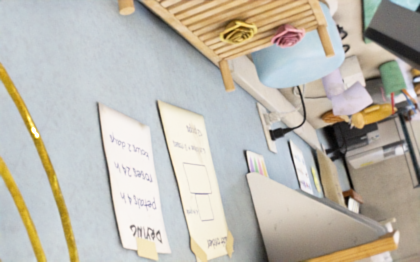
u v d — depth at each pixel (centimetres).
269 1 66.2
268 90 138.8
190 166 71.8
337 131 270.3
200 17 66.0
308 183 167.3
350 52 139.3
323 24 76.9
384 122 283.0
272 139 128.3
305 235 93.3
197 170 73.8
